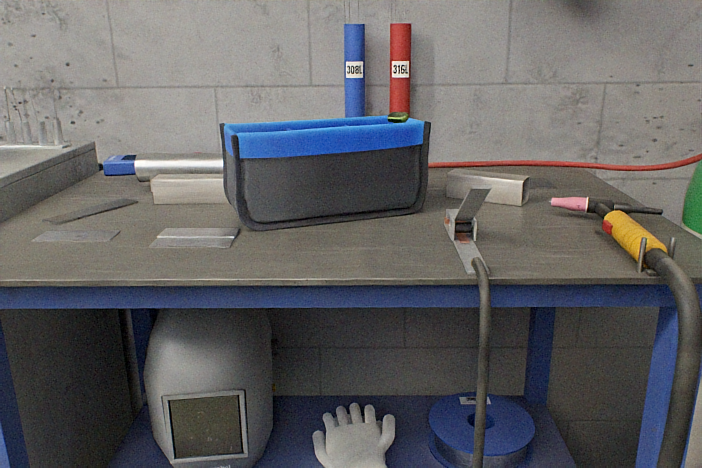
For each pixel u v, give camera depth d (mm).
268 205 811
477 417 652
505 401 1241
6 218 938
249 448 1070
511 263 694
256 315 1128
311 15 1220
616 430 1496
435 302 695
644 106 1264
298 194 819
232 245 765
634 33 1221
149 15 1225
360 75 1201
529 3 1208
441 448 1156
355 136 825
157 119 1286
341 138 819
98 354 1260
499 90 1258
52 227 846
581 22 1217
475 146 1293
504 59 1240
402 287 690
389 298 694
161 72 1258
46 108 1283
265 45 1239
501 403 1235
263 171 796
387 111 1274
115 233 811
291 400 1350
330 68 1250
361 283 657
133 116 1285
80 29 1235
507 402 1238
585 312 1403
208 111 1280
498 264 692
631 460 1521
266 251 742
